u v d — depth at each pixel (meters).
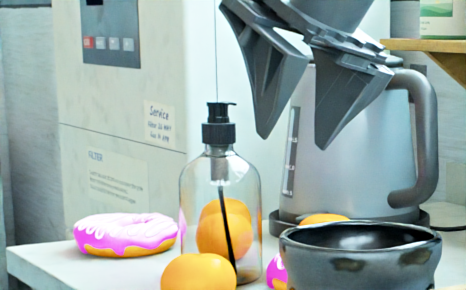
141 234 1.069
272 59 0.788
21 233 3.156
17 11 2.937
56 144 2.798
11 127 3.112
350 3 0.798
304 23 0.783
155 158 1.413
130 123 1.470
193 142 1.330
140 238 1.067
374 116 1.144
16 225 3.189
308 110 1.148
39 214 2.990
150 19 1.374
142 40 1.403
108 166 1.557
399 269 0.776
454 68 1.334
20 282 3.225
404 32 1.502
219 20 1.321
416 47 1.277
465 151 1.422
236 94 1.353
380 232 0.877
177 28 1.311
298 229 0.844
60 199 2.824
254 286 0.967
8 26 3.021
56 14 1.665
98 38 1.517
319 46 0.787
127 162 1.495
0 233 2.775
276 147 1.400
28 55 2.903
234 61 1.343
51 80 2.771
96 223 1.090
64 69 1.665
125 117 1.482
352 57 0.806
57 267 1.031
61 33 1.656
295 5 0.804
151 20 1.372
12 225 3.201
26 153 3.023
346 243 0.876
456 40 1.244
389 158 1.157
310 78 1.145
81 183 1.662
